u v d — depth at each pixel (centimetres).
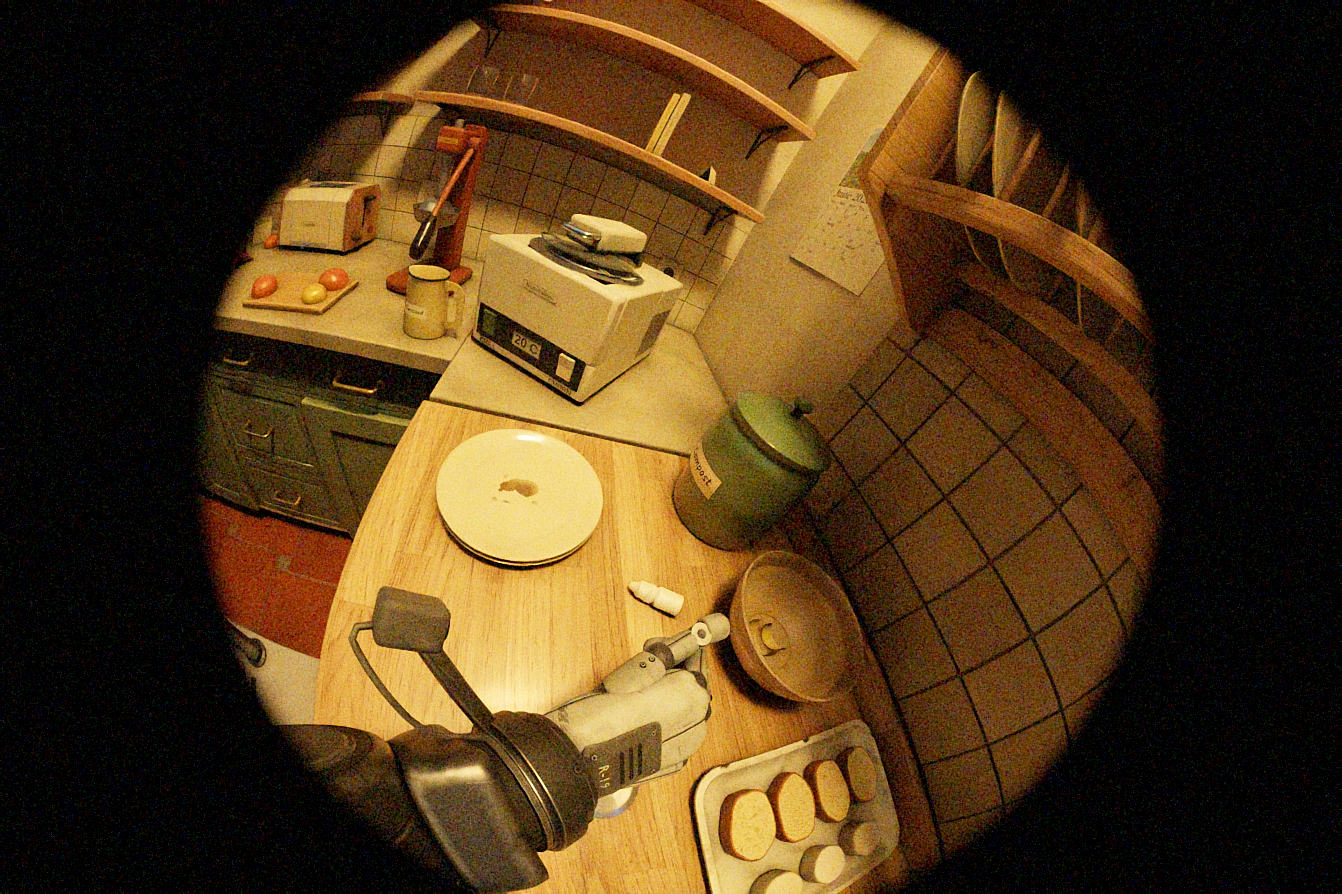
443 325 53.0
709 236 95.7
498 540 32.1
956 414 37.3
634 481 50.6
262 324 32.3
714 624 19.0
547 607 31.5
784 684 27.7
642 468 53.5
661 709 13.6
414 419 38.6
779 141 75.1
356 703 16.3
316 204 42.5
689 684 15.1
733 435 40.0
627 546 41.6
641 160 63.2
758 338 84.1
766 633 39.9
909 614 38.0
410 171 60.2
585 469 44.3
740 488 40.3
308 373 46.7
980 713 24.7
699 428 72.9
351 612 21.0
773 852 20.1
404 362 49.1
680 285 73.4
